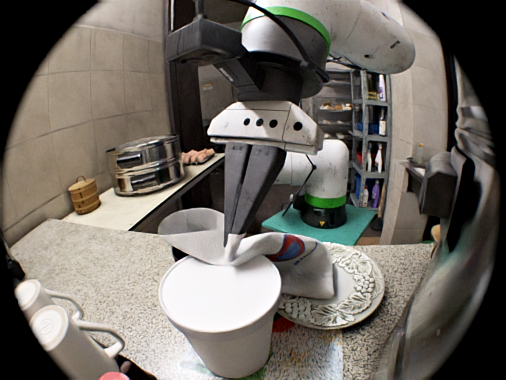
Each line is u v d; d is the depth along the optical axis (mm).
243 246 252
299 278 332
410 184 1192
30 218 605
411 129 1243
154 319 309
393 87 1421
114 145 1155
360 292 314
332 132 2649
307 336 271
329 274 336
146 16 1130
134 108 1286
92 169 999
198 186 2260
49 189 718
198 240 230
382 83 1497
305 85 207
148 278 404
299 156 600
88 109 900
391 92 1488
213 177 3743
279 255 268
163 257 469
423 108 1135
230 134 219
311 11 158
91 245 517
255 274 216
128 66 1130
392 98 1494
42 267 402
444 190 103
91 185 834
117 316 305
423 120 1171
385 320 265
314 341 261
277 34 159
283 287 325
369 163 1829
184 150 1945
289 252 275
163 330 290
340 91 2406
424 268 342
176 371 224
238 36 132
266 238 243
